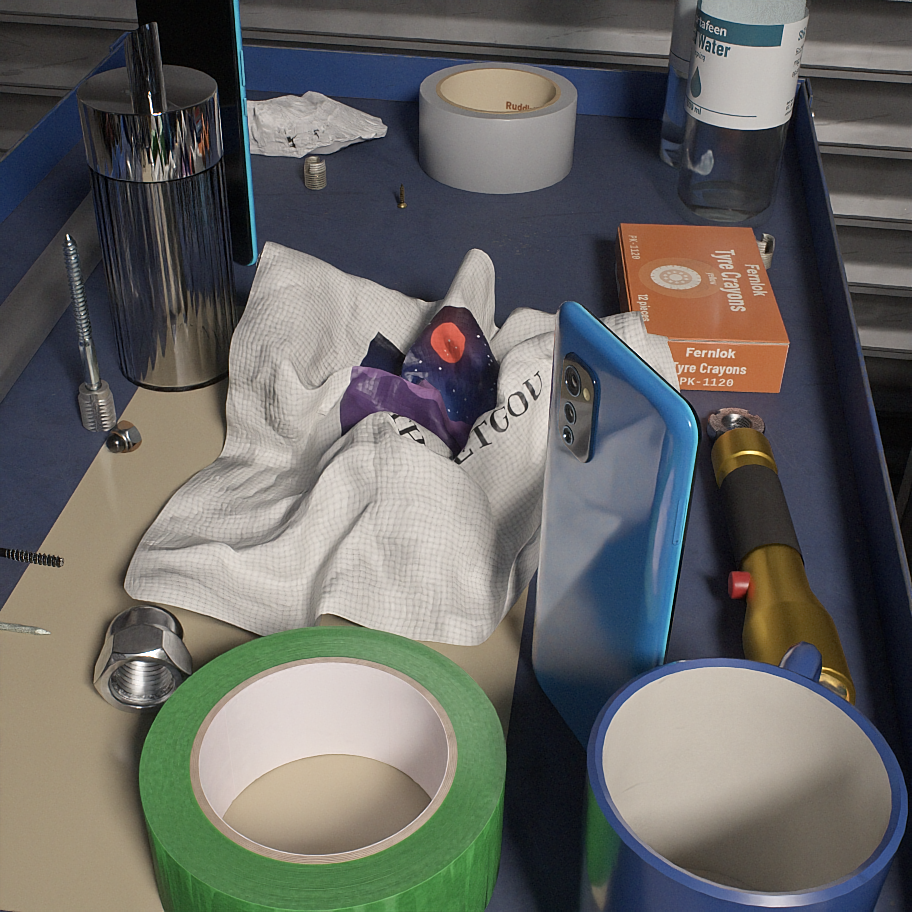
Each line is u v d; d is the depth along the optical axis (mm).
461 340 593
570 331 394
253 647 440
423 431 545
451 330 595
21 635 506
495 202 830
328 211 815
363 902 361
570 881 422
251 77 970
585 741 459
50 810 439
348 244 779
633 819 397
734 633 517
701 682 372
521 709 482
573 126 852
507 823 440
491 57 1330
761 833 401
